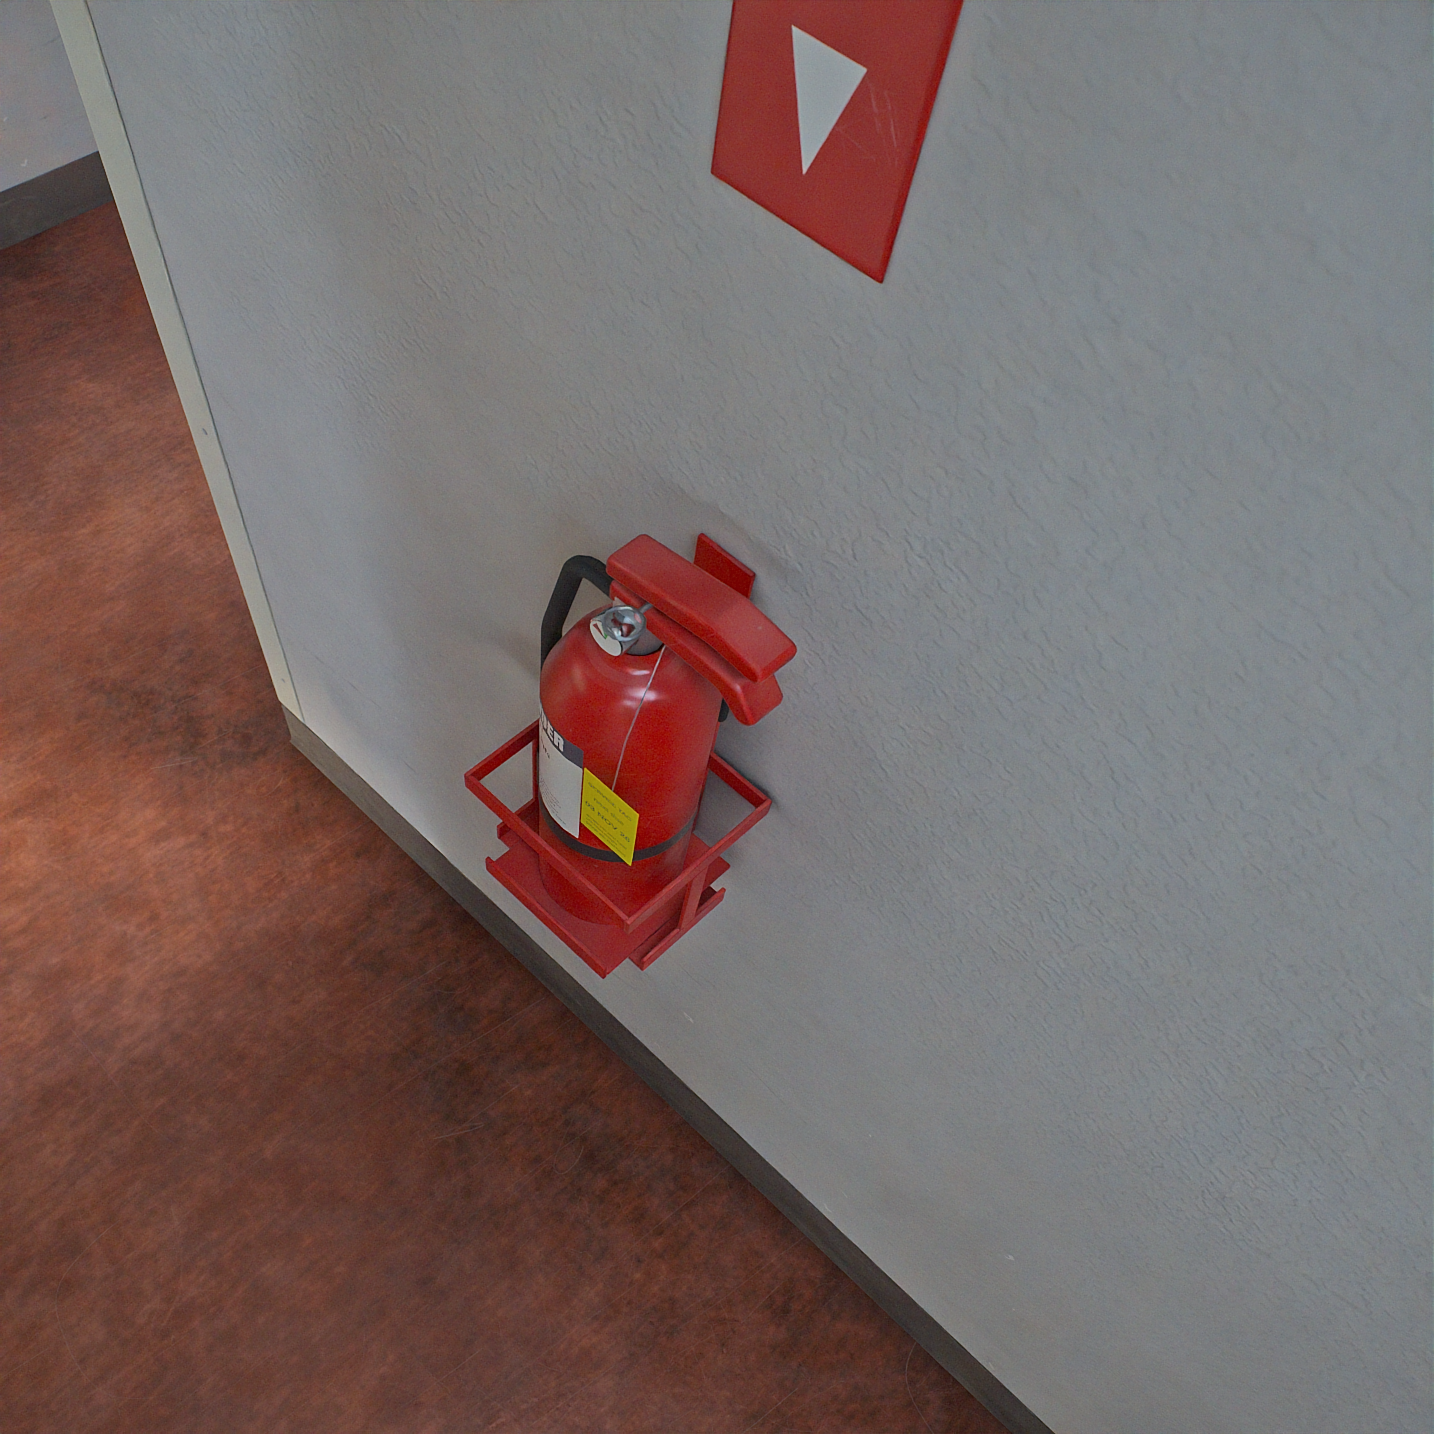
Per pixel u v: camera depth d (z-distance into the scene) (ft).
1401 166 1.303
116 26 3.030
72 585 6.650
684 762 2.694
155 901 5.804
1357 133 1.312
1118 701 2.075
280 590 4.922
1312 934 2.096
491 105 2.247
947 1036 3.274
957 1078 3.388
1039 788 2.364
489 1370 4.941
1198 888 2.224
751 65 1.787
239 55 2.727
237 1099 5.386
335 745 5.812
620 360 2.449
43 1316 4.910
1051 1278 3.792
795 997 3.829
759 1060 4.414
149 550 6.805
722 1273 5.191
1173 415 1.671
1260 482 1.643
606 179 2.157
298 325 3.349
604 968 3.277
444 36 2.221
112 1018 5.517
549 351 2.601
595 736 2.586
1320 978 2.148
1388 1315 2.643
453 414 3.056
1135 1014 2.606
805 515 2.346
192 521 6.927
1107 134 1.498
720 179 1.965
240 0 2.594
